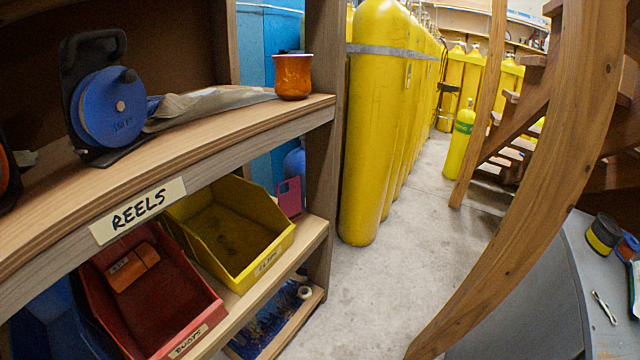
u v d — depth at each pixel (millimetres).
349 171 1065
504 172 1803
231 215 692
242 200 647
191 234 420
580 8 118
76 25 278
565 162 220
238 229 640
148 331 344
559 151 222
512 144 1216
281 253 563
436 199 1646
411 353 647
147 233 536
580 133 190
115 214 179
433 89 2161
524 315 339
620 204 506
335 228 1400
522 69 2018
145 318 369
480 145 1258
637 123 231
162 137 281
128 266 428
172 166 228
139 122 252
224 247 578
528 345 264
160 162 216
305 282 916
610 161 603
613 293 147
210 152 268
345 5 408
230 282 438
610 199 603
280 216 582
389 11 665
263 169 1174
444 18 2662
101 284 378
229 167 304
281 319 764
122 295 402
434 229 1366
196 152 250
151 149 247
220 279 472
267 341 683
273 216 599
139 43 443
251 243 596
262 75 964
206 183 277
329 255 789
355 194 1090
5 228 95
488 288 383
